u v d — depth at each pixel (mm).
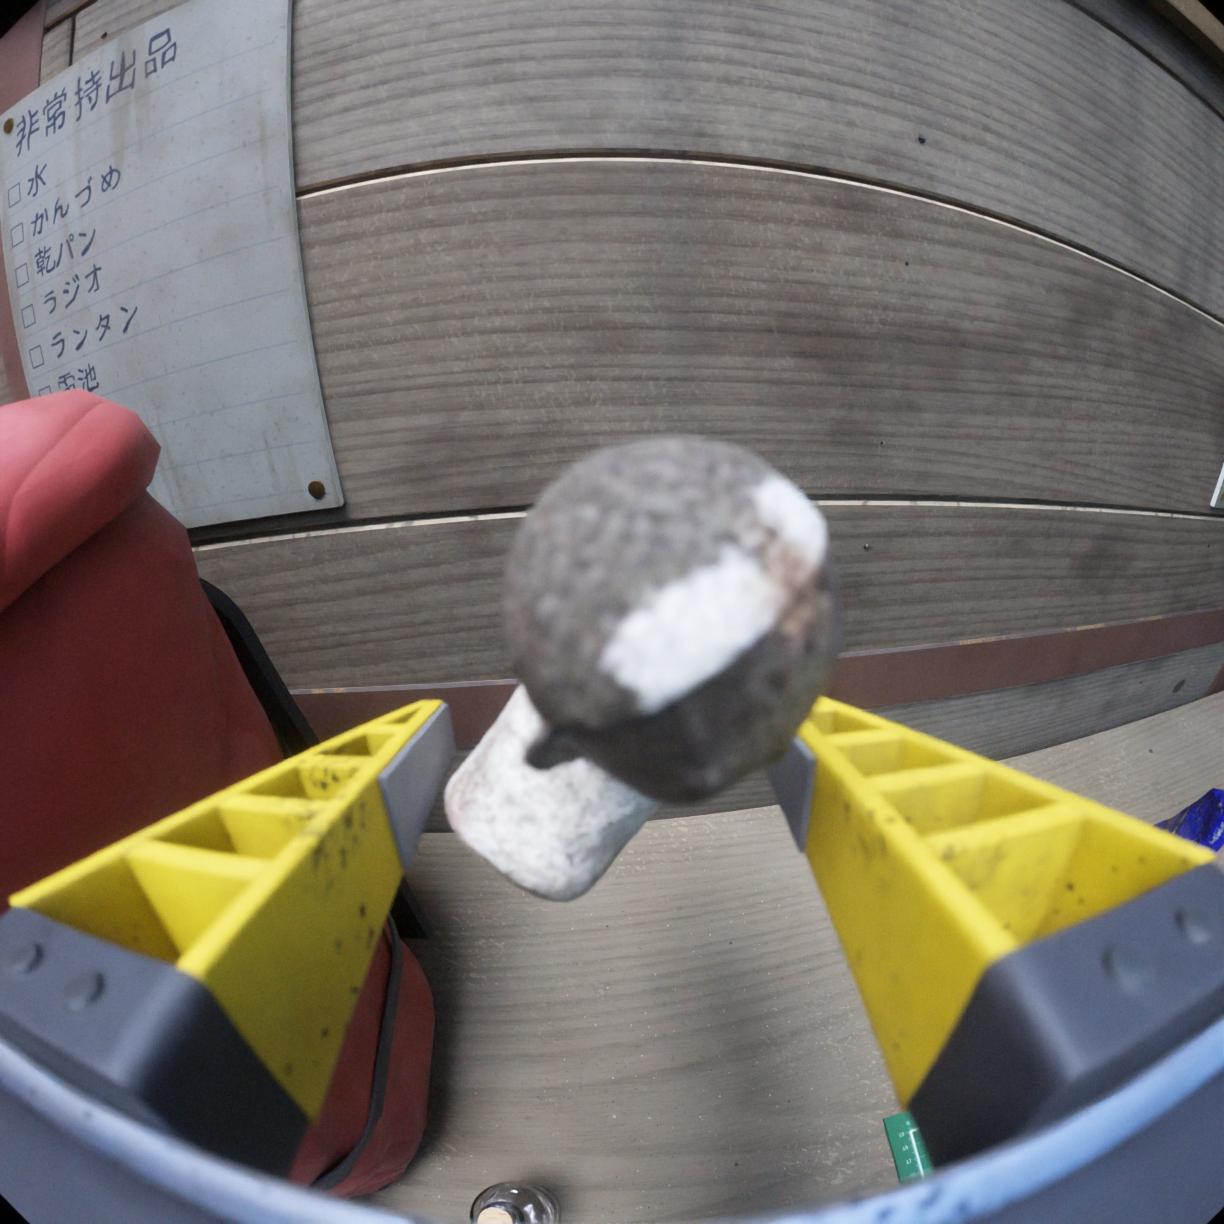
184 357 213
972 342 255
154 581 109
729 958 343
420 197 198
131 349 203
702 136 194
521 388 256
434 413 258
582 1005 317
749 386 266
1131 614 397
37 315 173
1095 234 211
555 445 275
